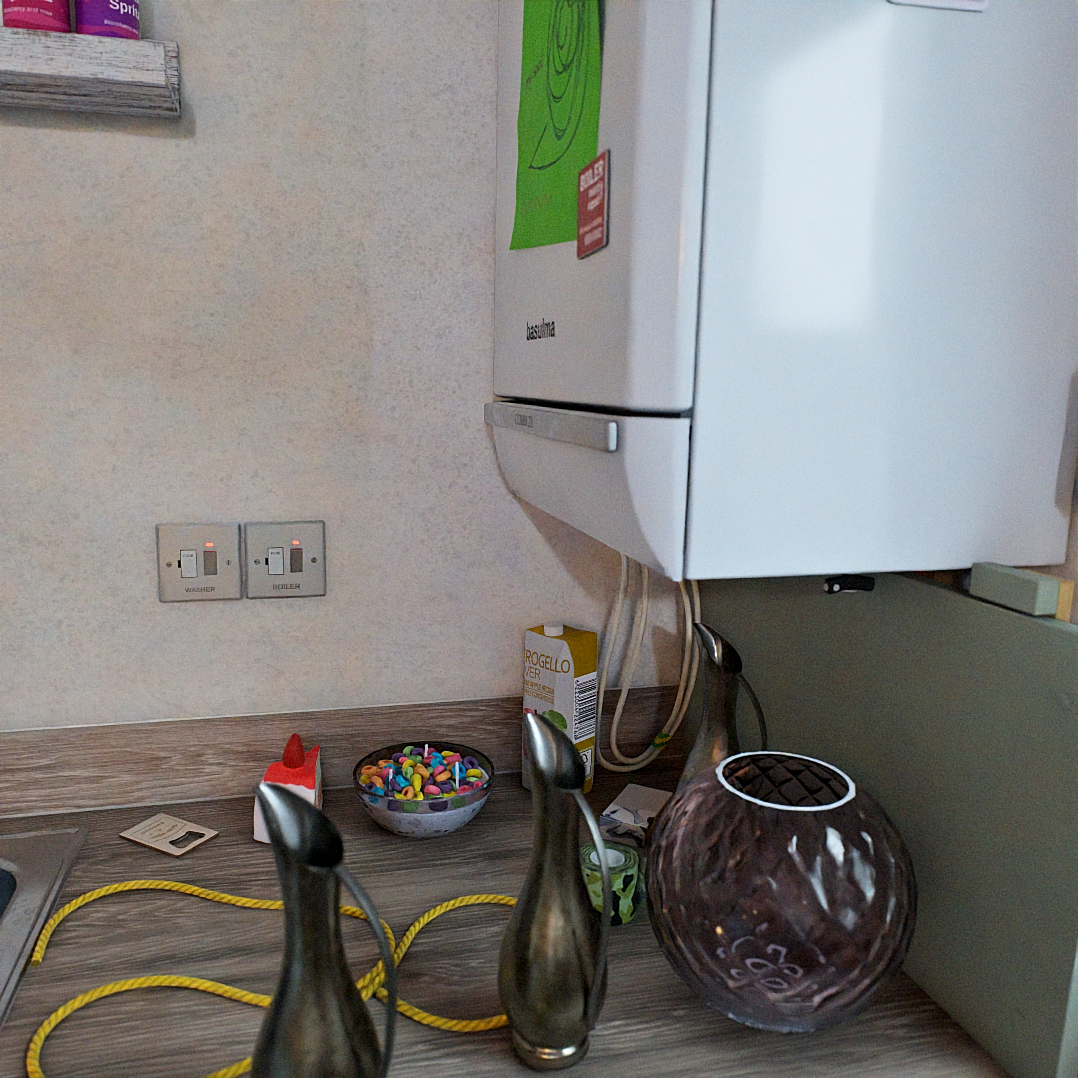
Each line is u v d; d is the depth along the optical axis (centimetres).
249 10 88.6
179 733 97.5
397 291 97.1
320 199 93.5
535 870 60.0
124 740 96.1
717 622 103.6
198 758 98.5
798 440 59.2
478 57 95.0
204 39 88.0
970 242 59.9
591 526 72.0
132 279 90.2
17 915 77.0
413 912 79.4
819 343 58.3
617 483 60.9
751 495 59.0
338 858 50.6
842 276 57.9
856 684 77.9
